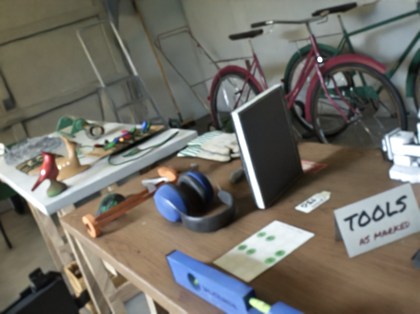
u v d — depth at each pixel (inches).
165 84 187.34
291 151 37.67
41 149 79.59
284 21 97.00
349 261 25.73
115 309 64.83
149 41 177.62
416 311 20.63
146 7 178.55
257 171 34.10
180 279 28.31
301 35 143.27
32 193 58.86
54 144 81.96
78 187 55.22
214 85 137.56
